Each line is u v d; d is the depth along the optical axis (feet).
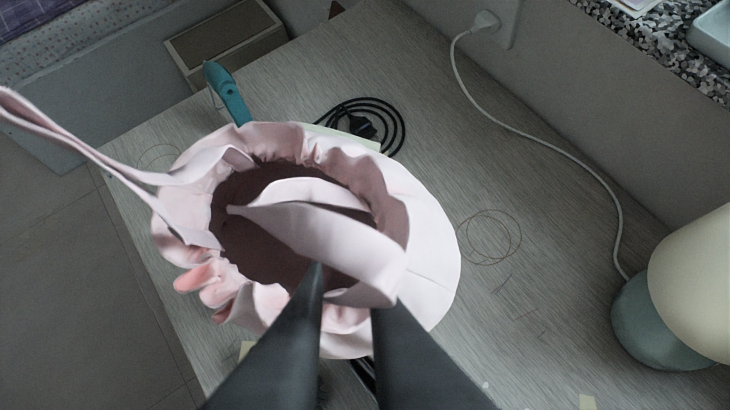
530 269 1.905
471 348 1.782
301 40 2.665
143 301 4.600
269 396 0.318
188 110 2.498
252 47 4.859
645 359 1.615
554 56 1.978
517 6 1.950
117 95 5.106
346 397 1.743
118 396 4.187
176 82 5.434
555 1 1.805
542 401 1.671
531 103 2.293
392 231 0.762
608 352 1.726
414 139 2.265
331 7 3.482
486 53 2.376
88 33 4.553
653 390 1.651
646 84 1.663
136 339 4.423
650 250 1.892
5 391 4.305
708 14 1.269
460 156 2.194
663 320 1.341
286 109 2.433
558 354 1.741
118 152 2.409
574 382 1.690
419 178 2.159
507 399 1.686
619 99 1.808
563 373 1.708
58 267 4.874
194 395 4.129
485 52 2.379
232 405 0.311
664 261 1.337
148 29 4.765
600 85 1.850
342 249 0.364
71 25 4.422
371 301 0.437
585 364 1.715
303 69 2.556
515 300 1.852
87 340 4.465
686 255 1.238
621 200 2.009
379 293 0.432
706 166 1.639
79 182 5.375
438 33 2.586
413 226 0.862
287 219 0.402
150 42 4.882
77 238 5.019
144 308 4.564
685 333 1.284
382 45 2.584
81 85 4.778
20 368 4.396
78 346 4.445
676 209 1.871
